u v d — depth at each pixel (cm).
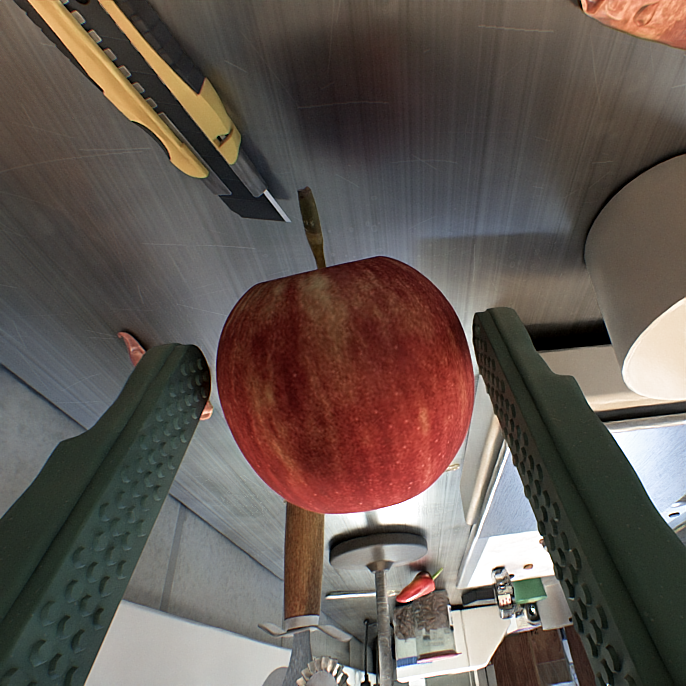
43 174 16.9
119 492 8.1
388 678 55.8
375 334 10.7
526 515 38.8
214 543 50.9
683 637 5.3
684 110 18.5
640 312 18.0
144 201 18.3
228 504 45.1
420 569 82.2
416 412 11.0
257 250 21.0
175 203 18.6
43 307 22.0
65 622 6.4
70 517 7.2
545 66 16.4
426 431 11.3
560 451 7.8
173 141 15.4
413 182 19.4
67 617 6.5
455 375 12.0
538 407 8.8
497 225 21.8
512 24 15.2
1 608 6.0
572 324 29.1
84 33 12.9
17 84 14.6
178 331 24.6
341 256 22.0
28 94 14.8
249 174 17.1
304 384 10.3
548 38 15.7
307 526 30.8
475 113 17.4
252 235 20.4
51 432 28.4
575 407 8.8
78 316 22.7
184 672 31.2
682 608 5.6
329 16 14.3
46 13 12.3
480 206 20.8
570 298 27.0
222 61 14.8
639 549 6.2
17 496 25.5
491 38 15.4
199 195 18.5
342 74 15.7
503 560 75.3
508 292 25.8
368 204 19.9
